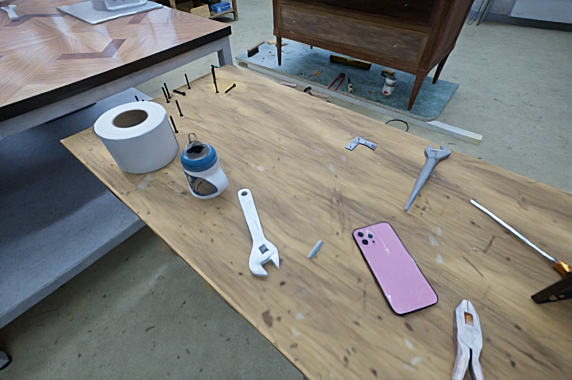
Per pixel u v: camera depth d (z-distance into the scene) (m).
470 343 0.379
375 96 2.088
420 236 0.515
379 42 1.790
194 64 2.721
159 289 1.168
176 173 0.647
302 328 0.411
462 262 0.478
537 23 3.144
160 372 0.965
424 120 1.885
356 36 1.865
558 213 0.545
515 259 0.480
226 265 0.484
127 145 0.584
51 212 1.171
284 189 0.604
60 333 1.062
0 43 0.935
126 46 0.914
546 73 2.408
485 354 0.385
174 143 0.679
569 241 0.503
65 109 0.765
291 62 2.539
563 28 3.049
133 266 1.243
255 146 0.709
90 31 1.017
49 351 1.023
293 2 2.020
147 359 0.993
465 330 0.390
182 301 1.131
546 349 0.389
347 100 2.174
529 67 2.497
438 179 0.615
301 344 0.396
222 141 0.726
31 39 0.961
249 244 0.512
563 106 2.052
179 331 1.053
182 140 0.733
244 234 0.527
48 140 1.520
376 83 2.229
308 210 0.563
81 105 0.789
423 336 0.400
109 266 1.246
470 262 0.478
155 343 1.027
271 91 0.904
